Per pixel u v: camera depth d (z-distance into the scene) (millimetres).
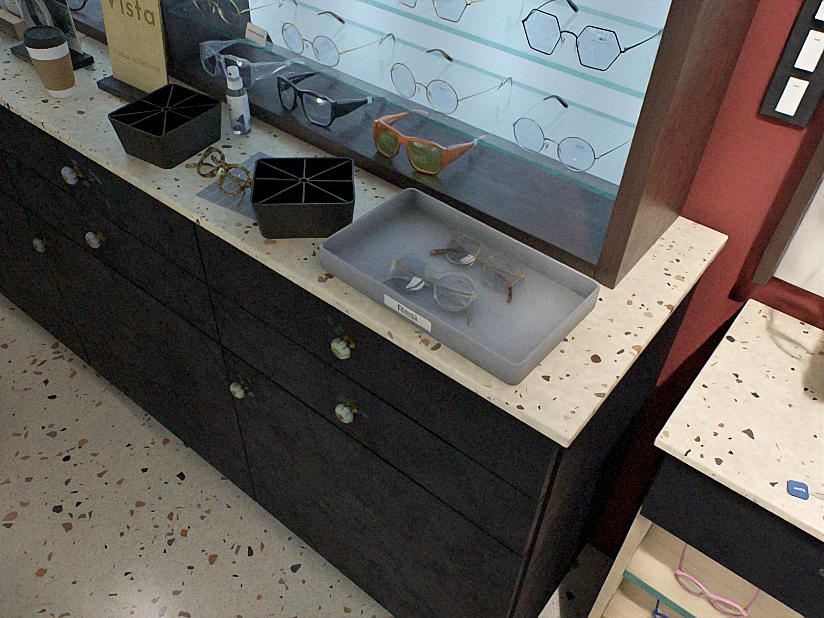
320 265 936
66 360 2018
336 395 1080
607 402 920
